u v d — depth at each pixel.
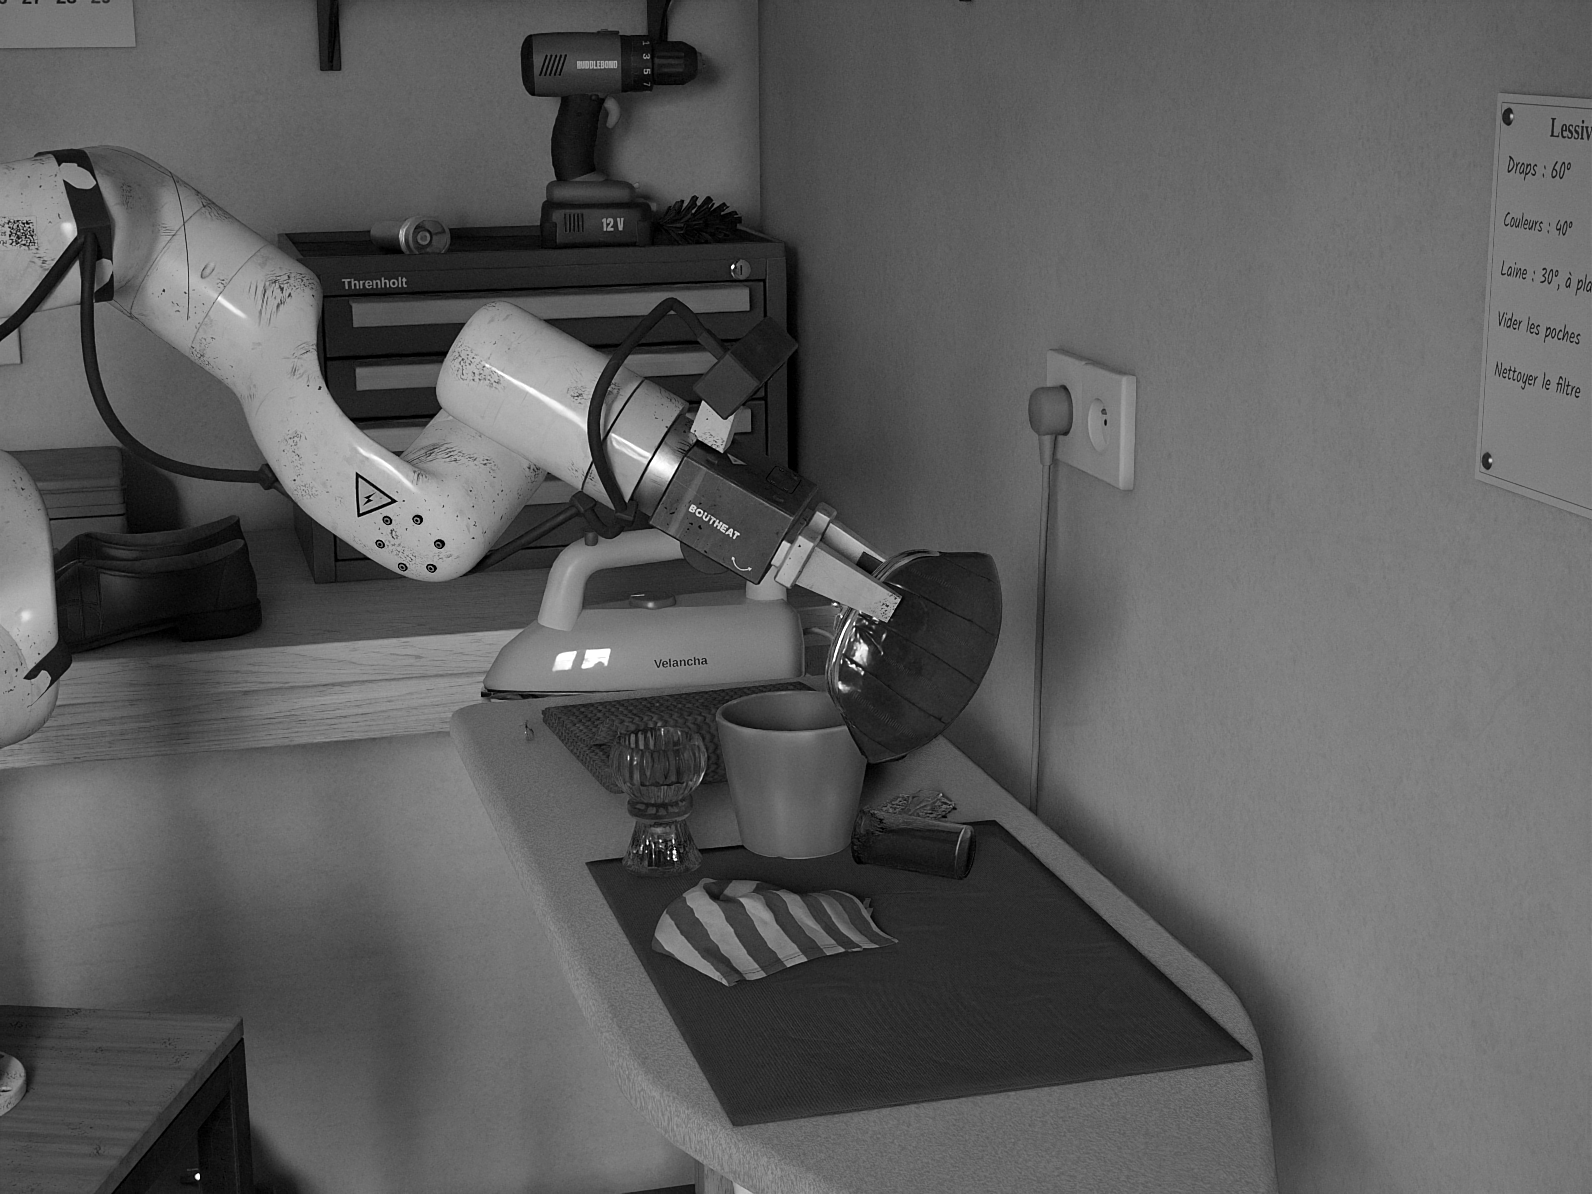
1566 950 1.307
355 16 2.659
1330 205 1.502
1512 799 1.349
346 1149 2.957
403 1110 2.965
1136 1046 1.378
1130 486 1.829
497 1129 3.004
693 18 2.758
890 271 2.368
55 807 2.768
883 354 2.409
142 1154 1.557
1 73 2.576
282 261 1.436
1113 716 1.899
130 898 2.815
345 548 2.487
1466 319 1.359
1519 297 1.303
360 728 2.338
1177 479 1.751
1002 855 1.685
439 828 2.896
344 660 2.268
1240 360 1.639
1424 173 1.392
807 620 2.382
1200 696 1.739
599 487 1.395
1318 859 1.580
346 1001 2.914
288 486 1.415
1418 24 1.387
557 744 1.952
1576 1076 1.306
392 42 2.675
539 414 1.382
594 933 1.558
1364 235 1.464
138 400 2.690
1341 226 1.490
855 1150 1.263
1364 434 1.481
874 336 2.433
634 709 1.981
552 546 2.551
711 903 1.509
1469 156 1.344
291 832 2.848
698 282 2.530
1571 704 1.286
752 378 1.330
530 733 1.982
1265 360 1.603
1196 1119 1.295
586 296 2.460
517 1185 3.029
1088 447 1.881
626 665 2.133
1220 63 1.636
